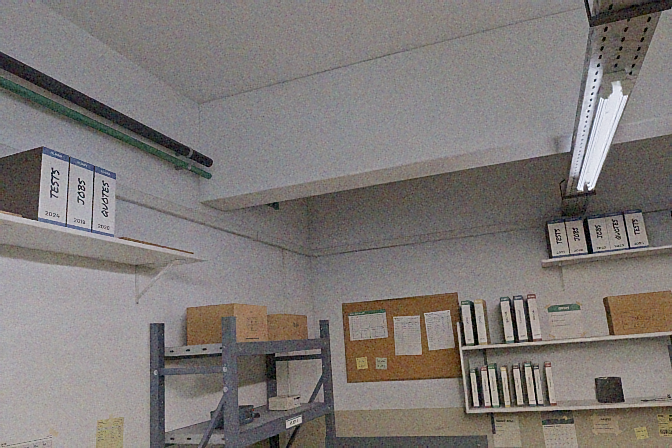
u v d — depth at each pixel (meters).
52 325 1.901
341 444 3.854
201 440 2.180
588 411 3.338
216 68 2.667
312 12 2.268
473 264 3.780
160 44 2.418
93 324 2.082
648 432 3.195
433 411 3.685
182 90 2.866
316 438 3.868
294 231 4.041
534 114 2.332
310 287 4.173
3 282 1.743
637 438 3.208
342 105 2.691
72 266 2.027
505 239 3.733
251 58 2.598
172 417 2.437
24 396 1.751
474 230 3.786
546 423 3.411
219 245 3.032
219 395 2.814
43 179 1.621
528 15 2.392
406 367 3.802
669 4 1.180
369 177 2.671
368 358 3.915
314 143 2.707
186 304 2.665
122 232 2.311
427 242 3.932
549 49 2.362
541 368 3.488
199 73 2.702
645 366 3.271
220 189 2.864
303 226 4.219
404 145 2.527
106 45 2.378
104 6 2.117
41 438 1.783
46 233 1.655
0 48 1.852
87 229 1.765
